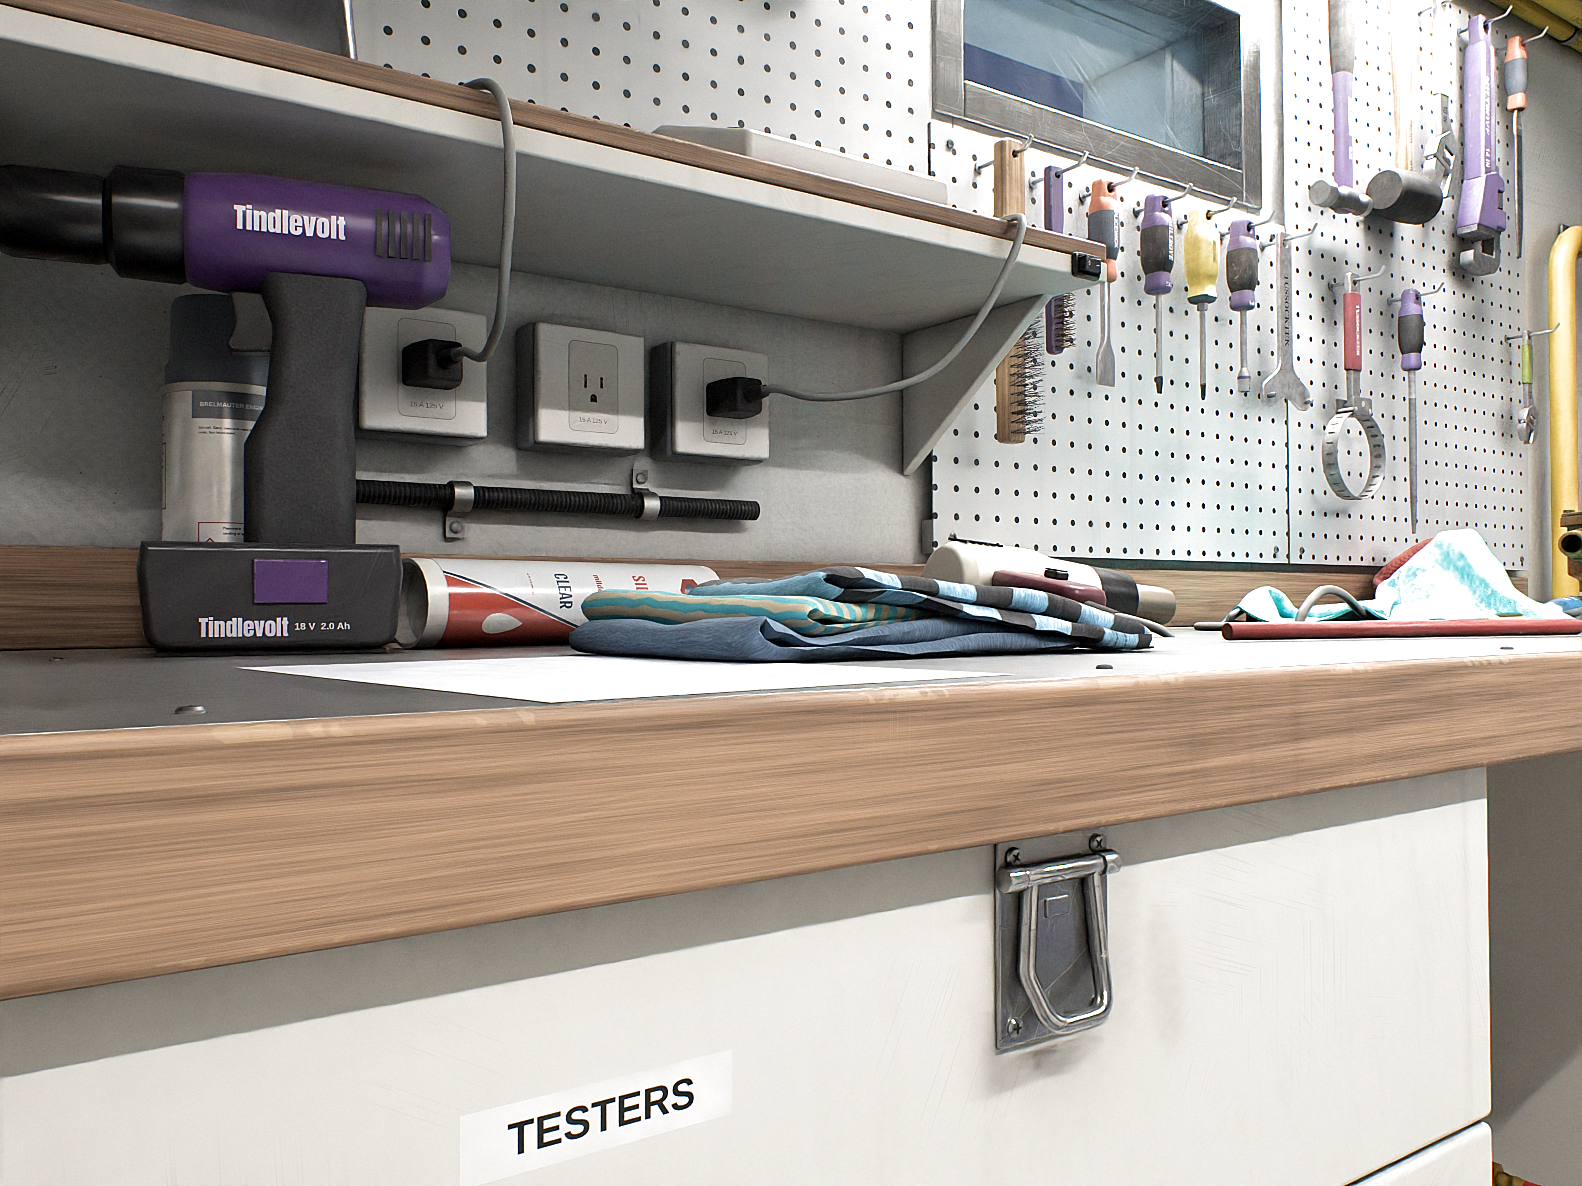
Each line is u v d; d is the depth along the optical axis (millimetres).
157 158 658
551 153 662
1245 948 429
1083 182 1206
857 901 331
